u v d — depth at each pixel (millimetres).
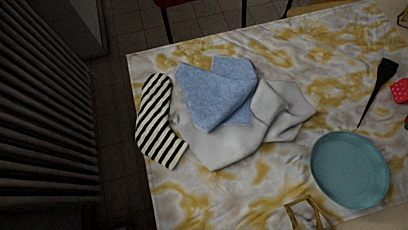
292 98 460
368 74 483
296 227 345
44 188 637
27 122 631
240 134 413
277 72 487
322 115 449
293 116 420
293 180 402
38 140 653
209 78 472
